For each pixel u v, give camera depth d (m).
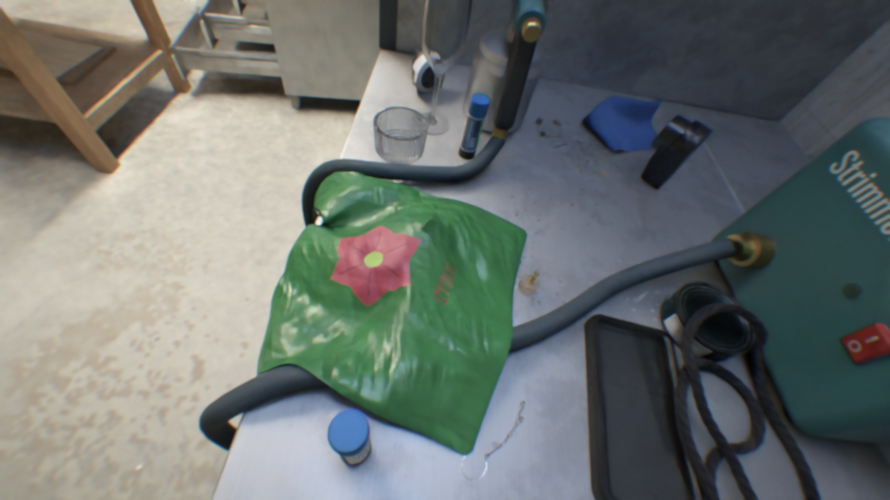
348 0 1.484
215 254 1.336
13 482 0.892
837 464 0.346
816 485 0.323
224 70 1.757
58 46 1.507
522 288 0.404
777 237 0.385
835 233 0.332
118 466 0.938
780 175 0.625
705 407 0.334
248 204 1.492
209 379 1.088
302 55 1.649
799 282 0.356
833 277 0.328
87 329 1.123
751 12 0.592
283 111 1.875
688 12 0.600
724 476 0.326
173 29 2.187
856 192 0.320
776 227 0.388
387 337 0.324
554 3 0.606
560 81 0.714
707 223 0.525
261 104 1.884
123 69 1.524
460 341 0.333
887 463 0.354
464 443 0.307
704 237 0.507
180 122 1.722
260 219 1.456
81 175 1.462
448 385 0.315
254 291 1.272
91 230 1.324
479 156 0.496
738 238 0.396
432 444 0.309
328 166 0.469
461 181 0.506
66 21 2.083
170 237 1.352
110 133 1.619
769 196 0.402
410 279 0.357
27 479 0.899
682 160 0.497
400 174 0.465
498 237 0.431
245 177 1.576
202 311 1.205
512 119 0.485
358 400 0.290
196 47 1.828
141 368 1.080
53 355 1.068
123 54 1.585
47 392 1.012
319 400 0.317
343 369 0.298
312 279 0.370
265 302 1.254
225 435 0.364
